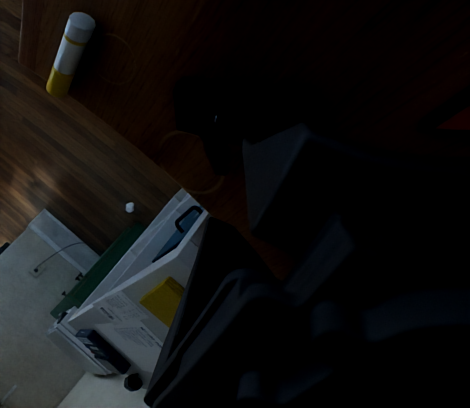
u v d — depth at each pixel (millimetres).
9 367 2083
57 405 2092
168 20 182
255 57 166
